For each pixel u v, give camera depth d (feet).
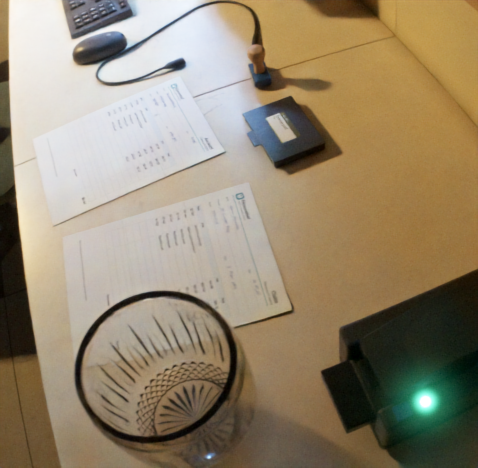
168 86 3.202
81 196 2.829
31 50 3.721
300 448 1.986
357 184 2.612
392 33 3.210
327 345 2.200
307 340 2.226
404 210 2.493
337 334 2.219
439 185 2.539
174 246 2.569
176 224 2.636
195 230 2.601
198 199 2.698
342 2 3.458
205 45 3.381
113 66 3.414
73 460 2.072
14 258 5.833
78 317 2.436
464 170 2.565
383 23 3.284
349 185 2.615
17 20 4.037
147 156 2.910
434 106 2.822
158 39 3.501
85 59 3.441
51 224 2.764
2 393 4.953
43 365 2.330
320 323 2.258
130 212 2.723
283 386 2.134
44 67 3.558
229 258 2.489
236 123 2.948
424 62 2.993
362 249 2.416
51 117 3.236
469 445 1.874
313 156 2.745
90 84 3.349
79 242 2.666
